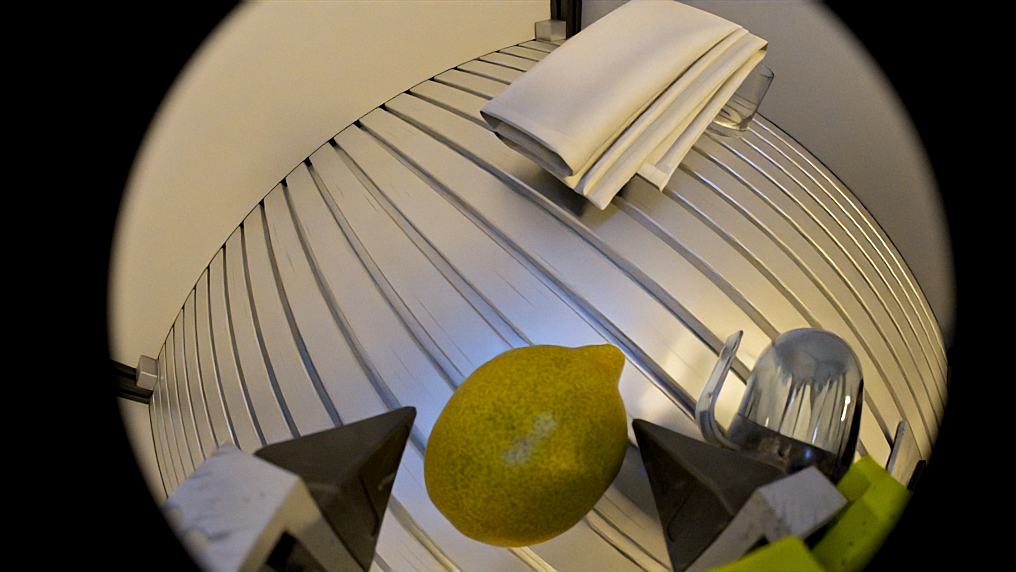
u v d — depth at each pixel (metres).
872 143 0.134
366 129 0.281
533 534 0.072
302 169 0.251
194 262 0.194
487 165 0.223
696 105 0.138
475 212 0.203
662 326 0.158
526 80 0.160
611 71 0.142
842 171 0.200
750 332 0.152
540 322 0.164
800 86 0.175
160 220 0.122
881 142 0.121
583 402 0.084
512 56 0.315
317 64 0.181
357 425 0.070
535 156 0.182
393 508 0.130
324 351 0.164
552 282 0.186
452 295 0.173
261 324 0.176
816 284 0.165
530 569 0.112
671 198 0.203
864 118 0.124
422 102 0.273
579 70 0.153
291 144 0.230
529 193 0.208
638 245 0.179
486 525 0.071
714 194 0.195
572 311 0.165
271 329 0.173
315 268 0.205
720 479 0.051
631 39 0.143
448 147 0.231
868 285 0.160
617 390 0.101
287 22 0.113
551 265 0.177
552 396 0.083
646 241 0.180
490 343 0.161
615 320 0.161
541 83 0.158
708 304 0.161
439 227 0.194
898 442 0.090
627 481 0.128
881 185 0.153
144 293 0.129
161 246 0.137
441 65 0.297
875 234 0.181
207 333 0.178
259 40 0.105
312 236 0.204
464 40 0.283
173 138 0.091
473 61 0.317
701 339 0.165
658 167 0.159
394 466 0.072
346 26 0.167
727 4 0.157
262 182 0.229
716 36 0.117
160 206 0.115
